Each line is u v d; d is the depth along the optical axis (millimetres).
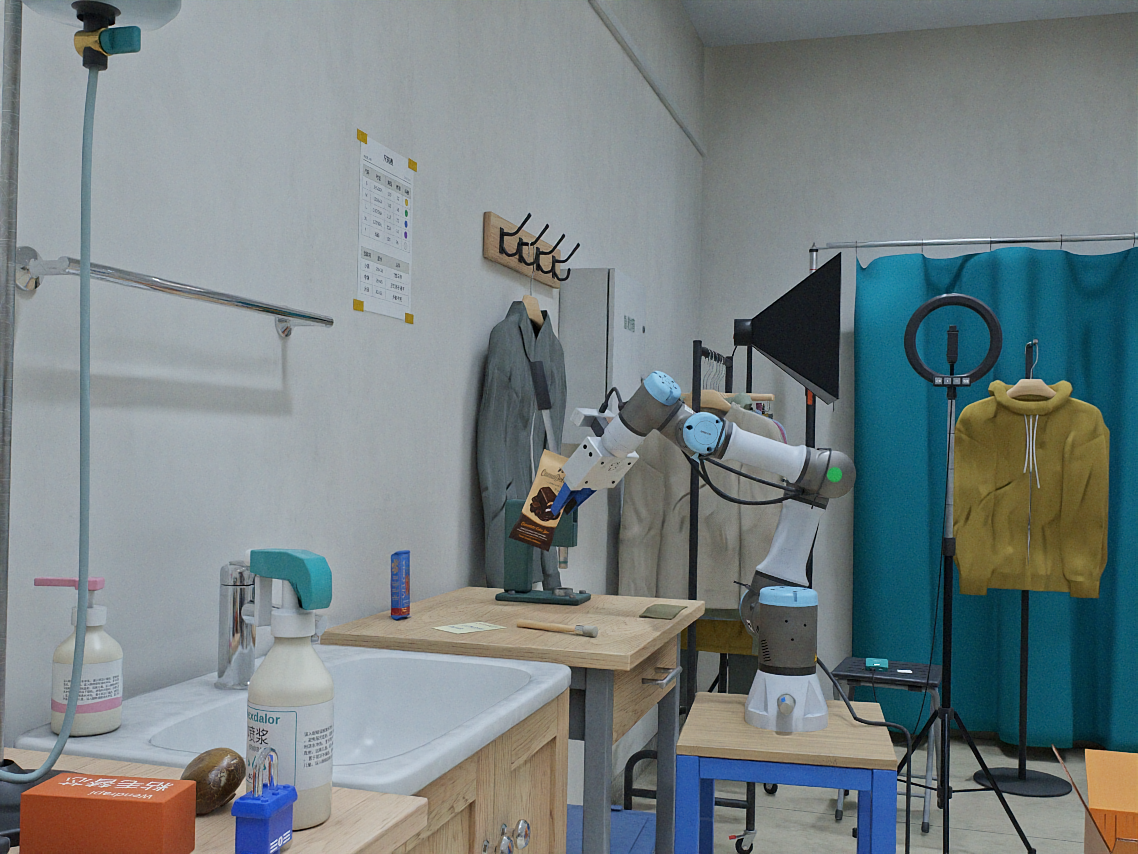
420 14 2130
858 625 4503
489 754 1291
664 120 4161
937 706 3409
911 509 4372
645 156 3884
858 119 4711
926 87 4634
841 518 4708
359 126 1907
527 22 2705
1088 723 4309
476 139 2408
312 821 868
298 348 1731
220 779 893
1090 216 4448
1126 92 4417
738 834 3356
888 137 4675
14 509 1191
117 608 1348
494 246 2466
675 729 2147
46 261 1183
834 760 1575
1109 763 2698
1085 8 4389
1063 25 4487
